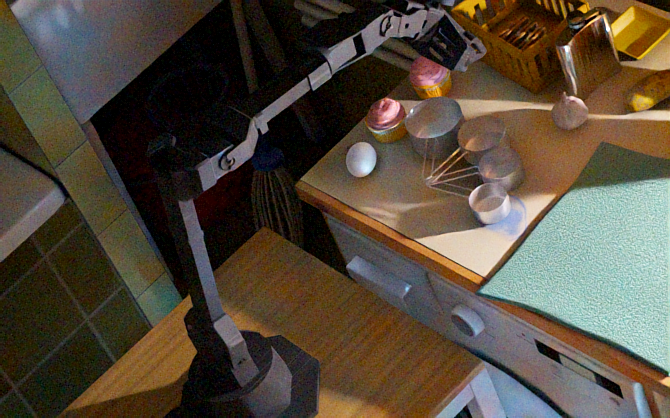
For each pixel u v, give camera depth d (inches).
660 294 85.35
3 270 126.85
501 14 102.78
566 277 88.02
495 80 100.02
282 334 95.71
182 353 97.16
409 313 102.48
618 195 90.70
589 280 87.40
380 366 91.88
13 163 130.97
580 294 86.97
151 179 144.41
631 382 86.09
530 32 101.34
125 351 138.85
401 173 97.26
